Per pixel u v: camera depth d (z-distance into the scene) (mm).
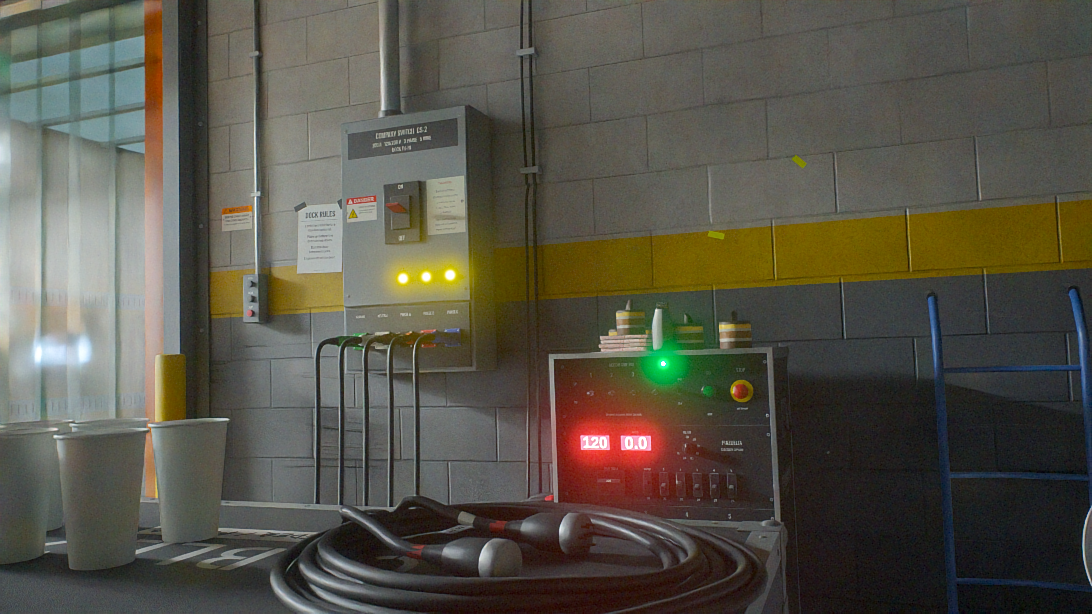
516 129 3073
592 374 2366
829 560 2616
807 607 2633
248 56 3539
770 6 2761
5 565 866
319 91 3399
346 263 3078
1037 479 2423
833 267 2652
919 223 2567
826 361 2646
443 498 3112
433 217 2954
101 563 833
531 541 830
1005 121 2495
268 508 1155
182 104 3552
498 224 3082
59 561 876
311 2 3434
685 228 2829
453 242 2921
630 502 2310
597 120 2961
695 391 2259
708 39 2830
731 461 2216
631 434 2318
